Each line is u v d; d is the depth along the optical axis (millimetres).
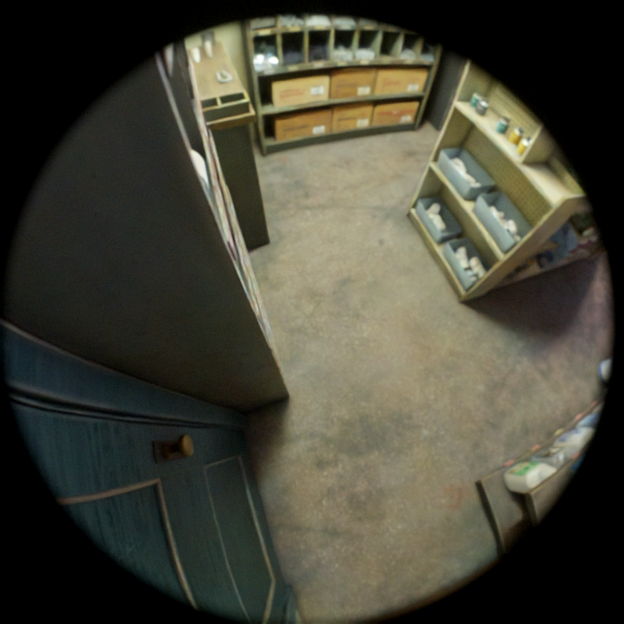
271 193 2155
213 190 367
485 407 1506
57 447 296
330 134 2347
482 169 1439
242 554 828
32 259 209
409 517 1290
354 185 2196
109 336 371
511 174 1289
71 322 311
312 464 1398
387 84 2047
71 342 350
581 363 1600
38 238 194
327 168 2278
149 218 225
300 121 2168
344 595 1142
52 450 285
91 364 421
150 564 388
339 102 2071
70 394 331
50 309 276
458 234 1847
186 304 366
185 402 738
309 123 2207
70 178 166
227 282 351
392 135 2495
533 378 1568
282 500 1328
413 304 1767
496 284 1730
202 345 506
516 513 1186
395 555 1218
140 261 267
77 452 330
